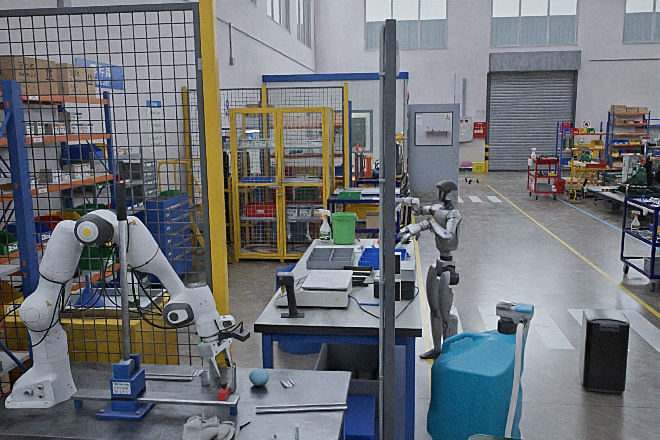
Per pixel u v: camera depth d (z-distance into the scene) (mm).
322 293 2634
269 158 7799
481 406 2842
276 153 7110
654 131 18777
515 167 19421
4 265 2287
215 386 2119
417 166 12391
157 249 1995
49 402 1992
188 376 2195
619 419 3427
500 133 19323
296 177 7716
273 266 7154
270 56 13025
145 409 1926
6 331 2479
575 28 18648
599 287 6083
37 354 1988
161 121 7121
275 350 4530
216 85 2182
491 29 18941
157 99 7007
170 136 7409
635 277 6442
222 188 2264
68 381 2045
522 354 2955
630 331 4826
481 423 2856
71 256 1956
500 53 18588
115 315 2571
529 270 6800
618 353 3674
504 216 10559
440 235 3816
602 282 6265
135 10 2177
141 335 2403
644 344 4547
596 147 14539
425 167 12346
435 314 4279
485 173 18862
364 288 2971
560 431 3305
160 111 7089
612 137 18567
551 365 4186
